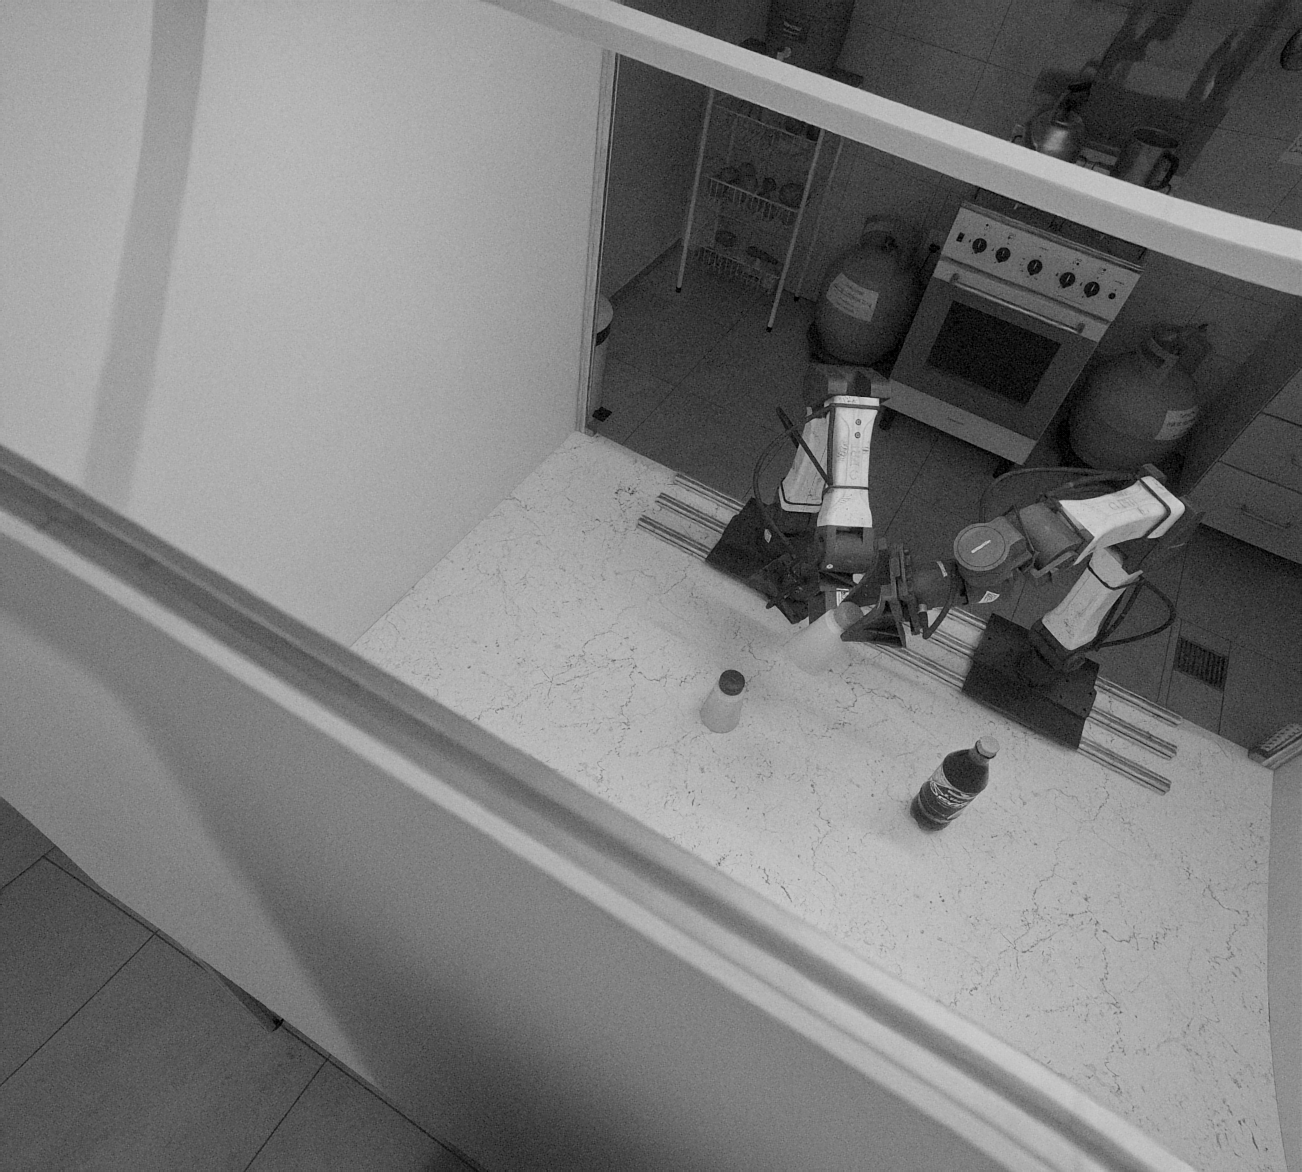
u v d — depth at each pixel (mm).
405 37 887
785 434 1202
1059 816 1333
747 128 3261
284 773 289
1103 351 3094
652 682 1388
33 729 503
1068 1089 209
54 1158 1562
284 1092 1631
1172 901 1269
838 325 3097
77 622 296
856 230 3308
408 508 1318
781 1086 241
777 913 226
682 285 3541
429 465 1314
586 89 1219
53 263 684
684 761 1307
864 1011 218
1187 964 1213
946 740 1393
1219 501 2738
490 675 1358
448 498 1413
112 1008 1686
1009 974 1170
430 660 1361
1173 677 2559
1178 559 2888
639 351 3224
